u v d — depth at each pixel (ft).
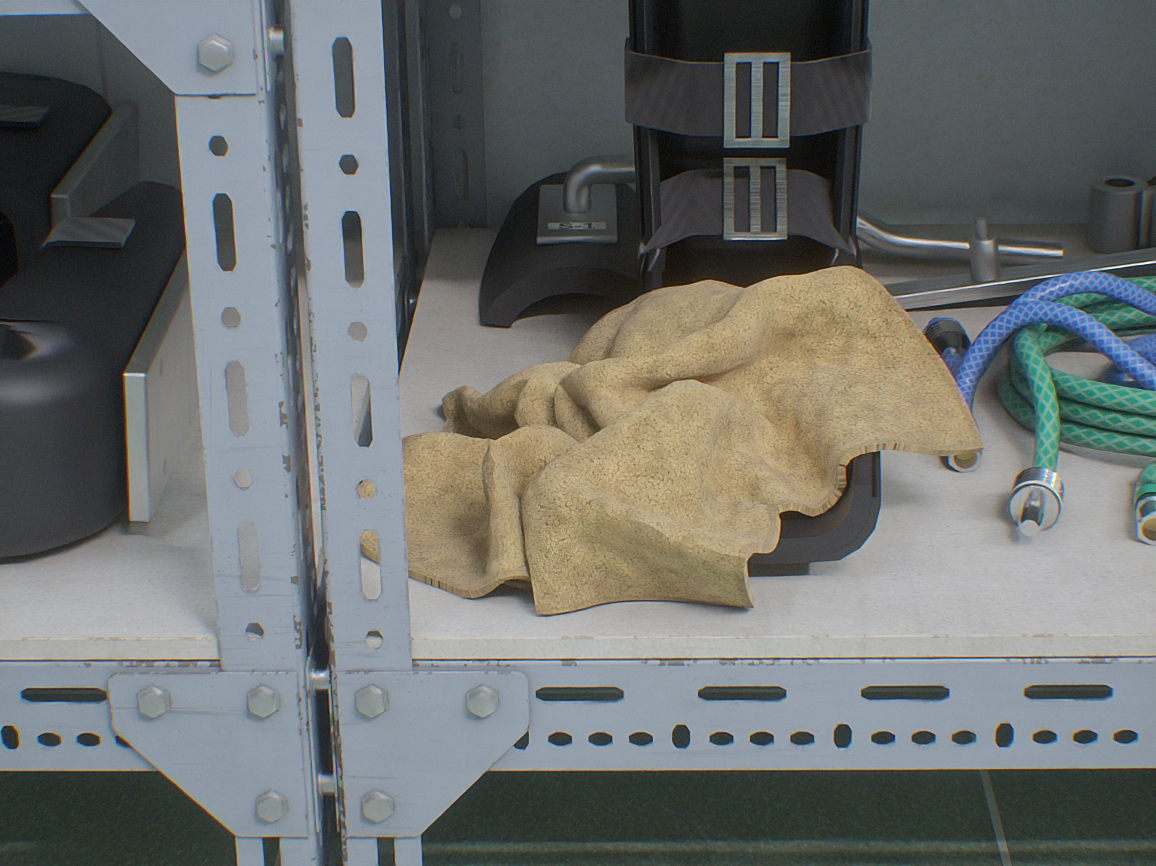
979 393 4.522
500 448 3.807
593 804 4.580
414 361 4.721
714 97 4.144
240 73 3.317
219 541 3.595
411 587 3.813
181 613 3.742
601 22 5.480
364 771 3.733
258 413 3.515
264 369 3.489
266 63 3.327
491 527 3.753
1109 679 3.658
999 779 4.638
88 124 5.126
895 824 4.498
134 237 4.246
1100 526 3.978
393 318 3.454
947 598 3.748
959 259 5.136
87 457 3.838
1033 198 5.614
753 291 3.944
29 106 4.992
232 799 3.758
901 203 5.626
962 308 4.949
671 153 4.542
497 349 4.775
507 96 5.550
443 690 3.676
